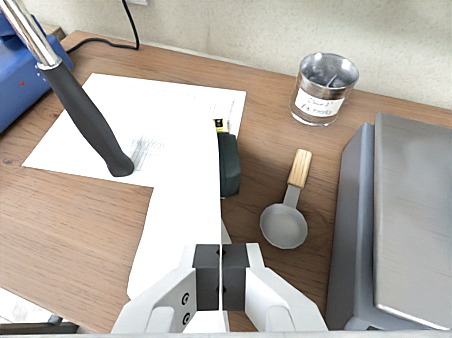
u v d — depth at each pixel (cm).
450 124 38.3
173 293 7.0
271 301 7.0
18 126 38.2
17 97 37.0
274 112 39.8
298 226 28.6
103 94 42.2
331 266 25.4
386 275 17.4
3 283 25.9
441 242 18.7
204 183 19.0
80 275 26.3
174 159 25.8
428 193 21.0
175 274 7.6
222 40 44.3
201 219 20.4
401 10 32.0
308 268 26.7
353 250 21.2
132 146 35.9
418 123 25.5
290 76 44.9
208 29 43.5
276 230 28.7
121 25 49.2
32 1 52.0
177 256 22.8
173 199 24.5
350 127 38.0
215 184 13.5
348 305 19.3
